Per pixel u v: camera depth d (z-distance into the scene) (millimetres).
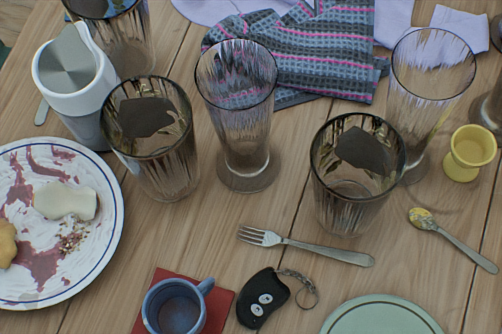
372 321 737
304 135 830
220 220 795
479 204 791
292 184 808
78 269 762
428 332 726
